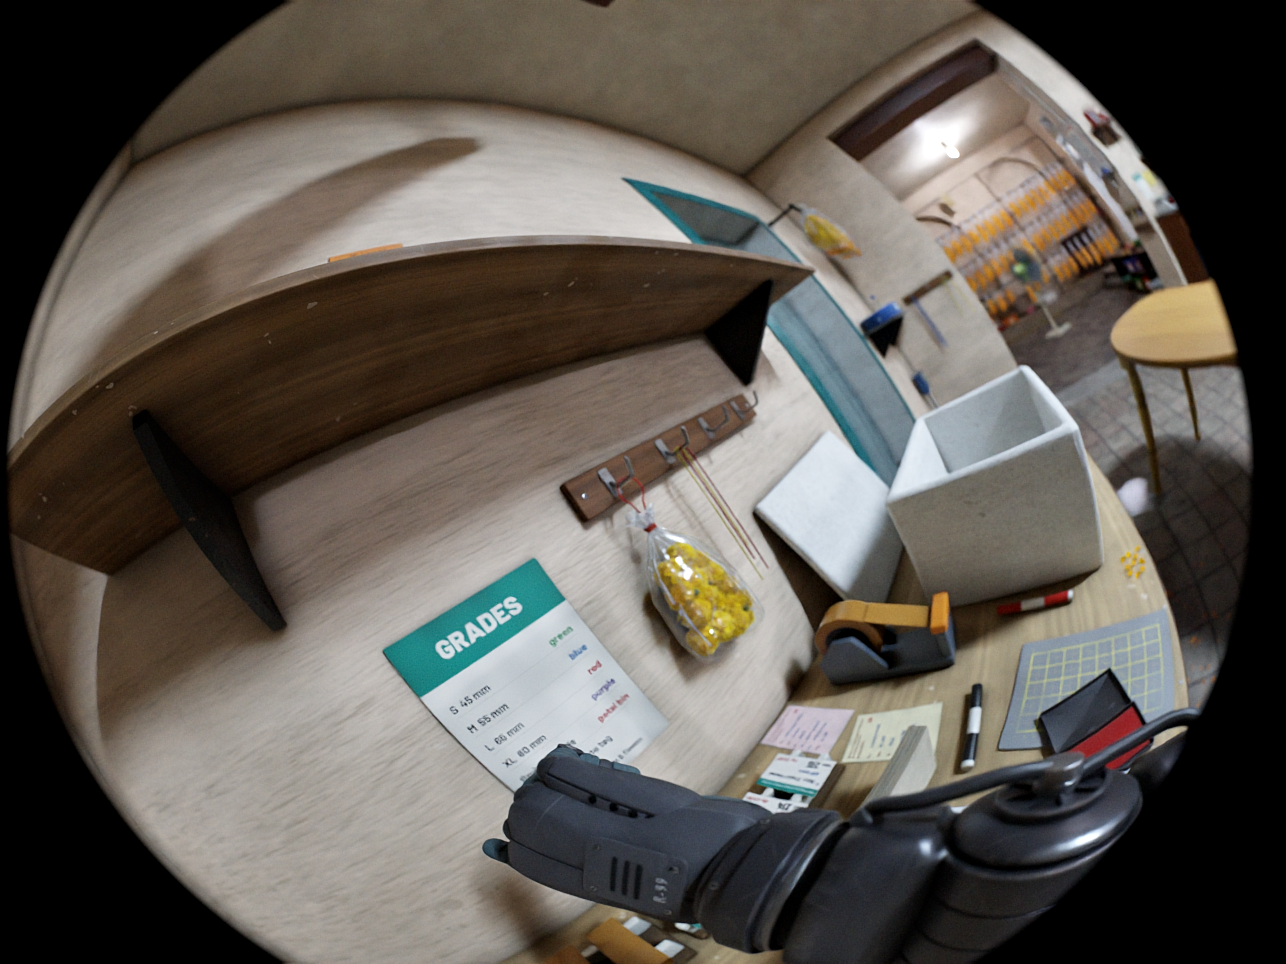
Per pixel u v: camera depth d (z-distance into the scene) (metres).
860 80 1.220
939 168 3.058
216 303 0.120
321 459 0.352
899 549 0.748
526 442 0.504
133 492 0.131
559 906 0.246
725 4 0.574
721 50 0.952
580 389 0.586
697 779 0.429
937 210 3.756
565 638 0.426
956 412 0.682
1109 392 1.128
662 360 0.718
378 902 0.146
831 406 1.064
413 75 0.608
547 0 0.443
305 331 0.196
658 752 0.423
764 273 0.632
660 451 0.598
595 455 0.554
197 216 0.254
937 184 3.450
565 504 0.501
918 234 1.822
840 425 1.048
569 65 0.888
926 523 0.475
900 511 0.502
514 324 0.385
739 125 1.712
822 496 0.754
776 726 0.512
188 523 0.158
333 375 0.262
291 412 0.257
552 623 0.426
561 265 0.325
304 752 0.220
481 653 0.370
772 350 1.001
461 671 0.351
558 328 0.453
